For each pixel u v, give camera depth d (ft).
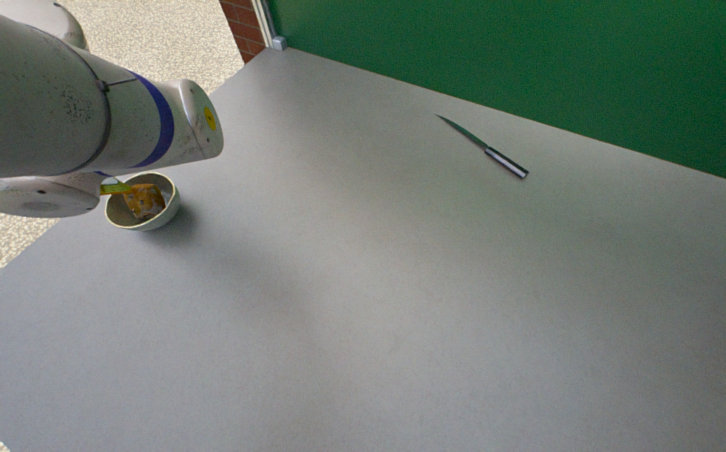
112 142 0.711
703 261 2.208
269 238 2.339
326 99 3.187
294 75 3.407
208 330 1.990
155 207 2.287
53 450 1.669
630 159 2.720
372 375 1.845
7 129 0.467
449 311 2.039
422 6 2.620
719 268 2.179
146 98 0.832
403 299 2.084
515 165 2.595
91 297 2.111
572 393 1.786
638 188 2.553
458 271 2.186
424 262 2.224
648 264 2.200
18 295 2.124
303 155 2.781
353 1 2.869
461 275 2.170
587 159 2.724
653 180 2.595
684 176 2.614
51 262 2.251
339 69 3.457
